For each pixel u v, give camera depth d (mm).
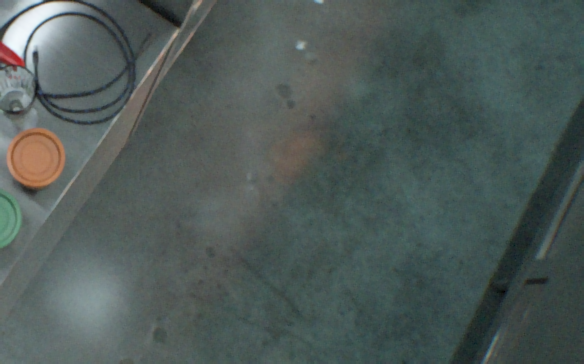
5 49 1045
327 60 1985
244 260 1820
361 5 2036
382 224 1849
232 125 1927
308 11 2030
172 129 1924
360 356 1751
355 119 1934
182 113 1937
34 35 1076
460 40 2004
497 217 1855
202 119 1932
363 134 1921
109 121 1035
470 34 2010
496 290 1799
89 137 1028
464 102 1949
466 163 1898
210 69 1976
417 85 1964
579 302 1373
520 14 2029
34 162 952
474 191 1875
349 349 1756
